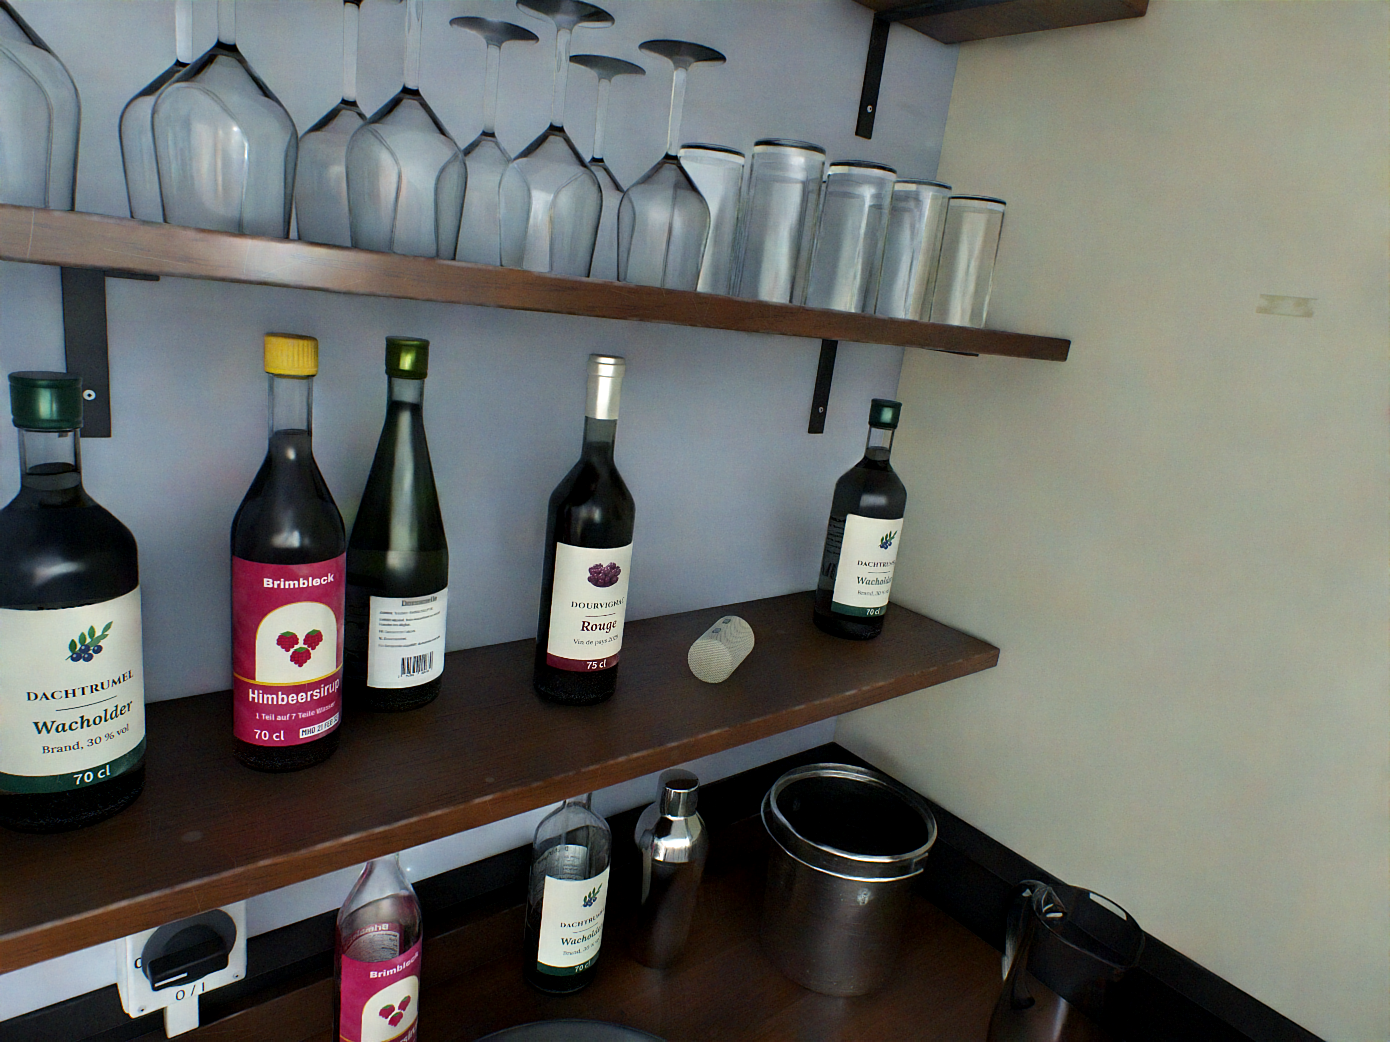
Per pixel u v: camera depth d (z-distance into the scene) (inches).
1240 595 34.54
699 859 37.55
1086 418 38.73
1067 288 38.99
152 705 27.07
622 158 32.47
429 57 27.32
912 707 46.94
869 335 29.46
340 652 24.93
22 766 20.21
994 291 41.68
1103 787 39.27
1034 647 41.35
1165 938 37.64
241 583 23.01
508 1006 35.98
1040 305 40.00
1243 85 33.29
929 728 46.20
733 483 40.61
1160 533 36.68
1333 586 32.18
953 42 40.89
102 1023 28.86
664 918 37.94
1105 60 37.09
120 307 24.08
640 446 36.63
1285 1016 34.33
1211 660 35.51
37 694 19.84
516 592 34.74
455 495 31.94
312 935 32.90
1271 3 32.43
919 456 45.53
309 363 22.59
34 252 15.23
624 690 32.13
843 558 39.06
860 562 38.80
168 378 25.26
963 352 35.93
